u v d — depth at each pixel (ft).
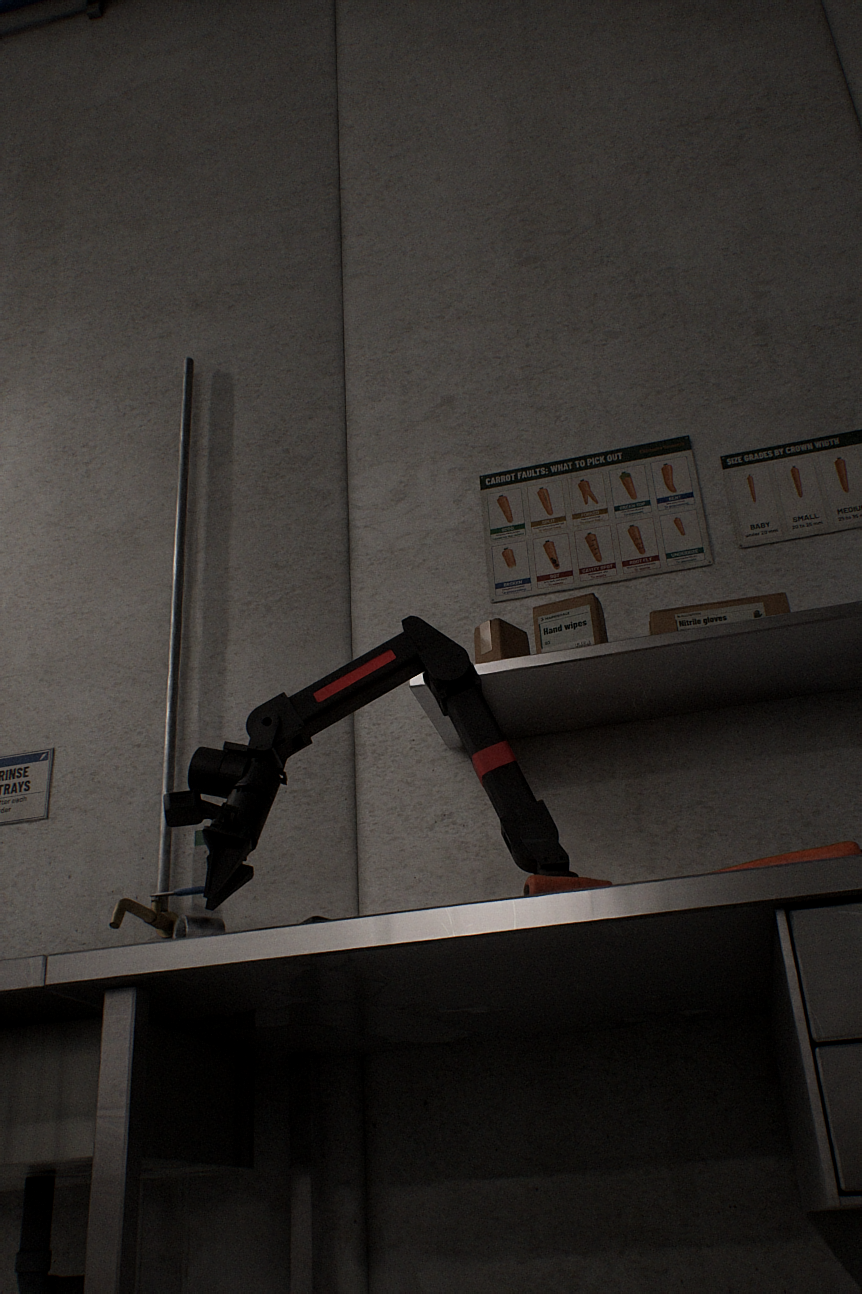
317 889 6.634
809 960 3.681
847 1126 3.461
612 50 8.906
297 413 8.158
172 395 8.524
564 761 6.592
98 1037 4.707
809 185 7.890
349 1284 5.726
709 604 6.018
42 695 7.678
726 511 7.005
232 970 4.165
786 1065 4.592
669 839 6.259
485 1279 5.588
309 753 7.012
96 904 6.938
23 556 8.226
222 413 8.330
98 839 7.120
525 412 7.678
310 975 4.319
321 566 7.563
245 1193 6.029
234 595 7.636
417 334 8.191
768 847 6.113
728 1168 5.532
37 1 10.721
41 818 7.283
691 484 7.133
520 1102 5.886
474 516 7.434
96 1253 3.901
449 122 9.015
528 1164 5.755
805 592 6.662
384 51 9.558
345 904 6.555
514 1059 5.980
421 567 7.371
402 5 9.748
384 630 7.244
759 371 7.364
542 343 7.885
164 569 7.868
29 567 8.169
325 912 6.564
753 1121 5.590
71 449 8.546
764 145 8.136
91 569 8.024
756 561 6.819
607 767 6.514
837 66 8.277
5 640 7.948
